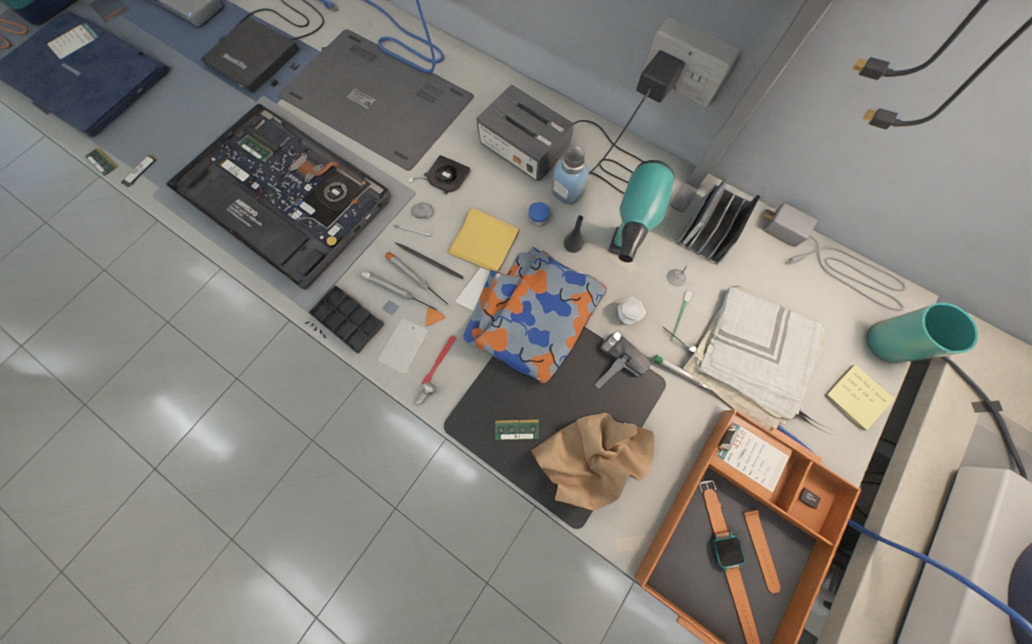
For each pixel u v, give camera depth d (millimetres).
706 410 582
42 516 1257
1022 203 472
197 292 1480
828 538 513
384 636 1159
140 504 1266
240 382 1379
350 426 1334
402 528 1243
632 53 608
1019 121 415
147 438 1325
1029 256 513
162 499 1270
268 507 1262
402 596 1189
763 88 491
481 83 764
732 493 545
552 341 588
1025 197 465
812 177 599
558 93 756
